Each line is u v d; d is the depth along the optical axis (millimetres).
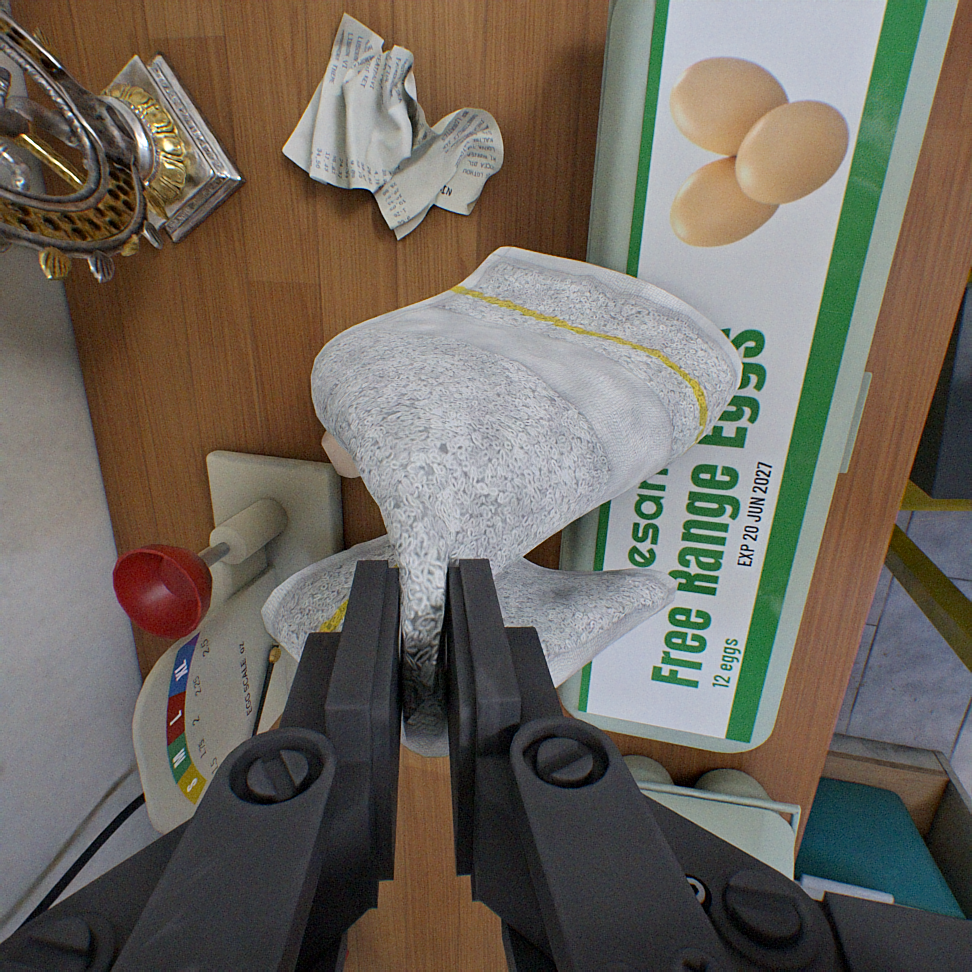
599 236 217
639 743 355
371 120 265
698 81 185
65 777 388
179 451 363
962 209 237
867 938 56
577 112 257
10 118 222
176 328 336
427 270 293
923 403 262
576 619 156
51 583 362
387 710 72
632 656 256
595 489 148
